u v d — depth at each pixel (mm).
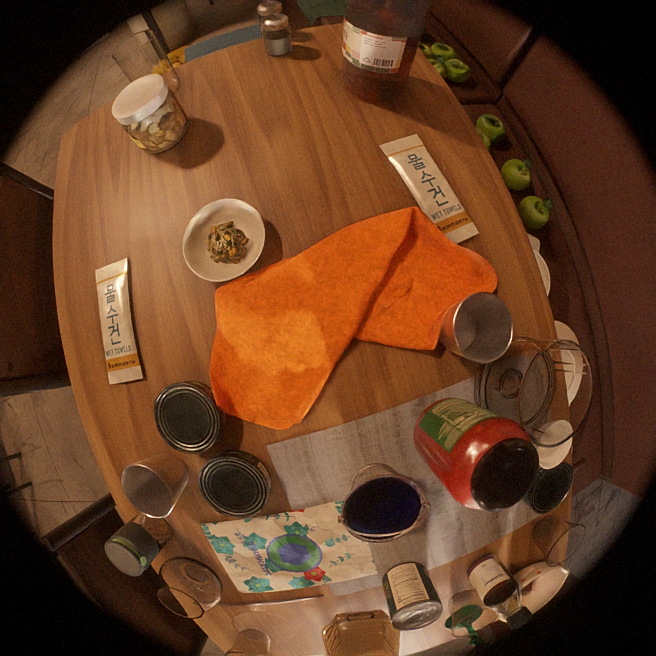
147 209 389
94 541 319
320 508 369
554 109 466
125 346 369
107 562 314
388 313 378
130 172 392
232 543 366
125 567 254
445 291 381
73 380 377
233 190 390
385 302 377
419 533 368
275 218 388
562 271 659
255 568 364
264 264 385
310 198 389
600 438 638
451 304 377
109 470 371
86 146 396
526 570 331
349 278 371
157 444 374
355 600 362
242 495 343
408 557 366
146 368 379
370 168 391
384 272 365
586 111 376
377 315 377
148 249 386
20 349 313
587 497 1063
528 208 607
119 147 395
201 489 341
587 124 395
